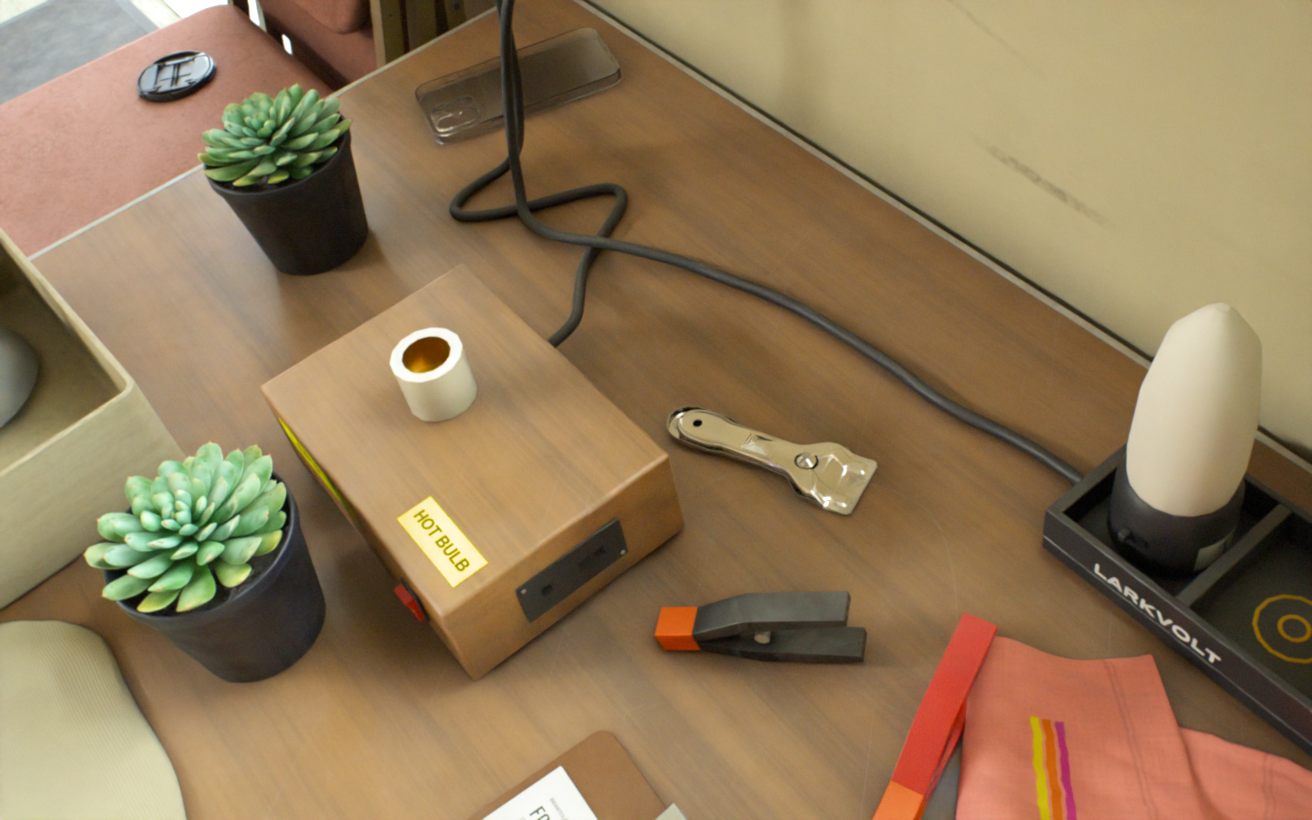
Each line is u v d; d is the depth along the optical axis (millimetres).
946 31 793
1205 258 723
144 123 1288
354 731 709
